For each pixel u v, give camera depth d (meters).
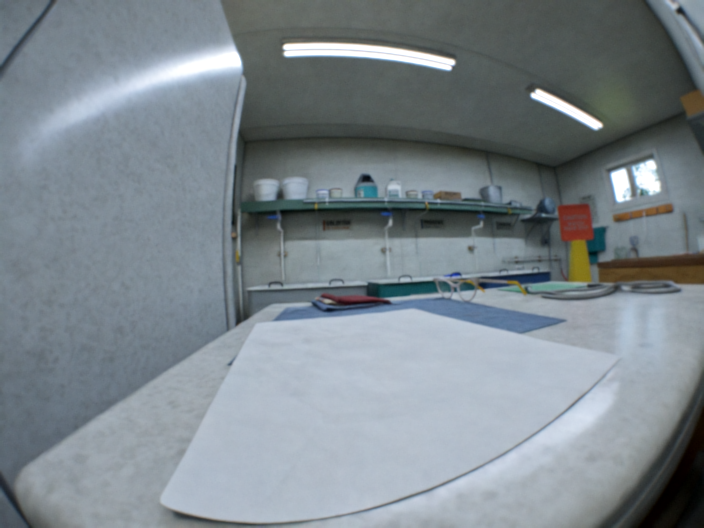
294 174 2.525
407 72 1.559
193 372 0.130
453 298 0.452
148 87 0.174
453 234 2.763
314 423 0.085
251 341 0.207
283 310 0.402
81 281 0.122
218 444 0.065
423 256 2.703
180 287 0.298
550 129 2.080
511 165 2.938
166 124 0.232
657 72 0.592
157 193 0.238
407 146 2.714
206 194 0.385
